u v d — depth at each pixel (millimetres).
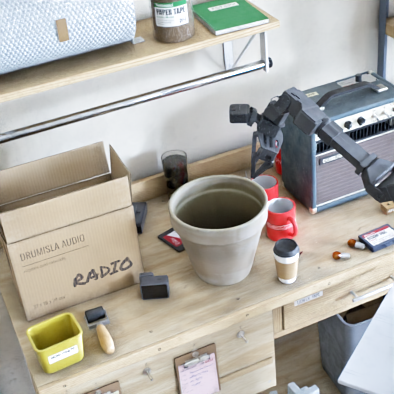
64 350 1820
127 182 1910
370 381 1745
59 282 1977
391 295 1966
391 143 2257
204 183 2084
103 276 2024
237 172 2486
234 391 2143
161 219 2314
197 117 2379
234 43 2310
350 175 2250
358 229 2190
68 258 1954
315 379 2685
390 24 2424
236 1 2164
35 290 1959
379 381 1742
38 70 1934
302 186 2252
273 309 2052
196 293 2031
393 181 1672
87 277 2005
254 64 2135
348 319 2646
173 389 2039
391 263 2154
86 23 1844
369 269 2079
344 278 2055
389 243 2105
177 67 2269
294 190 2311
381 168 1725
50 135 2205
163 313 1980
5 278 2152
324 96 2149
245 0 2198
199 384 2056
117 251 2004
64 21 1816
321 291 2090
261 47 2135
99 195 1897
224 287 2040
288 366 2744
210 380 2066
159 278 2011
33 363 1876
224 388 2120
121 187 1911
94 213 1920
